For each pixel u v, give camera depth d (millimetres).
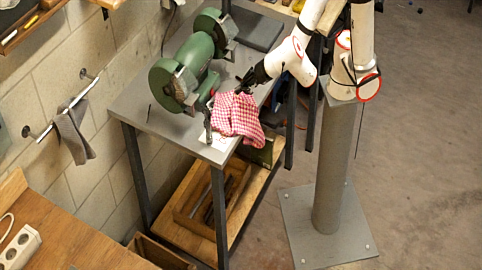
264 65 1833
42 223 1609
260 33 2295
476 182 2901
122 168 2248
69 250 1546
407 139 3122
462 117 3243
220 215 2082
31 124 1671
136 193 2418
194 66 1901
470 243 2639
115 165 2192
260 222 2731
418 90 3412
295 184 2898
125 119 1998
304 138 3132
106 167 2134
